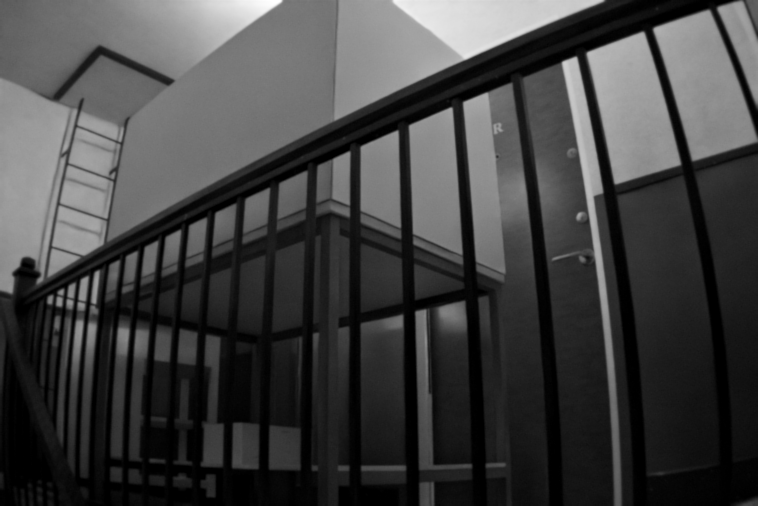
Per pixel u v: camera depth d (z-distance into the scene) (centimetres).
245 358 325.6
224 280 201.9
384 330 265.7
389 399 254.0
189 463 170.2
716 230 182.6
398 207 169.8
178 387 360.5
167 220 167.7
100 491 203.7
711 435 166.1
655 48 85.6
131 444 263.4
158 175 219.7
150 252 207.8
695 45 200.7
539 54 99.3
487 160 218.1
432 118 195.8
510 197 252.5
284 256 180.4
